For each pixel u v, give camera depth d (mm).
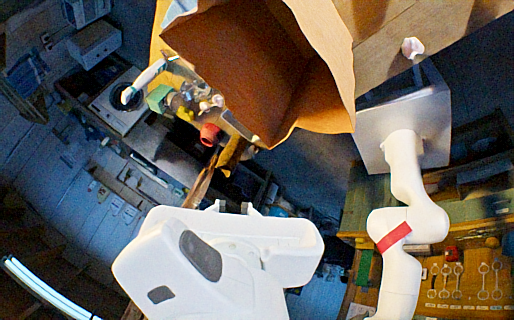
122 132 1789
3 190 1133
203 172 535
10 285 518
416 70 741
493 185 689
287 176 2734
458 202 720
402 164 485
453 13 198
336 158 1955
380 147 651
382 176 1395
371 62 408
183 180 2029
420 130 498
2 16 423
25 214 1317
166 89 839
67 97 1547
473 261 651
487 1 124
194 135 2480
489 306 379
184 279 78
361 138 666
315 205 3150
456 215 697
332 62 197
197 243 95
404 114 493
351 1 313
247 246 152
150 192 2335
